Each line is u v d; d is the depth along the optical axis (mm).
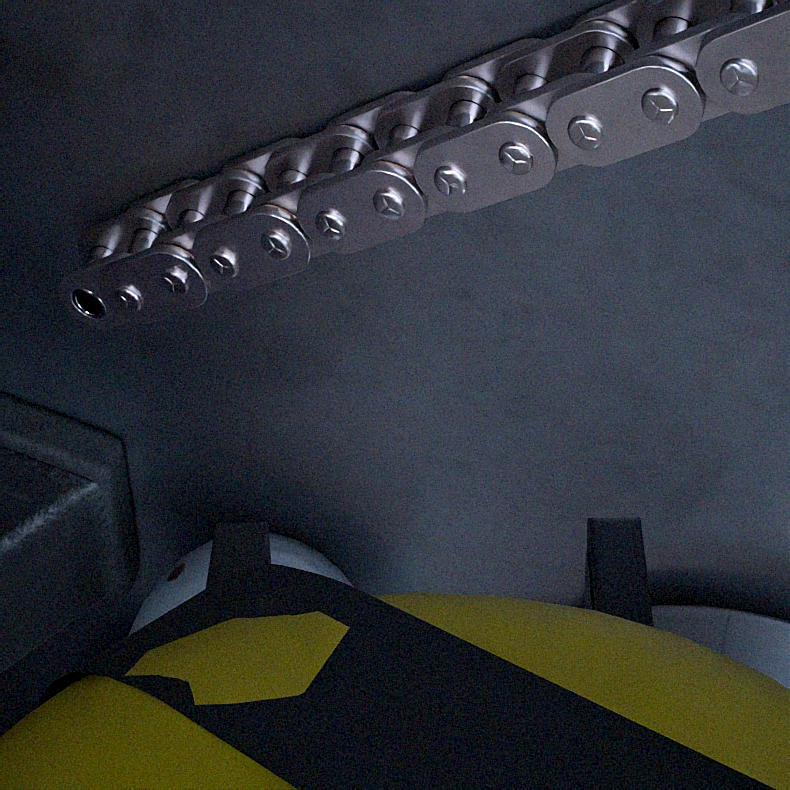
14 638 305
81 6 228
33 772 110
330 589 116
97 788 105
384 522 286
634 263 226
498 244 232
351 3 212
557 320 238
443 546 285
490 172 206
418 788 95
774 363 229
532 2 202
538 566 280
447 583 292
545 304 237
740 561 261
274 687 107
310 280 250
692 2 190
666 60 187
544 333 241
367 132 223
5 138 252
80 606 312
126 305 247
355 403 267
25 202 261
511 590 287
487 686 102
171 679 111
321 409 271
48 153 251
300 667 108
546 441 257
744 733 108
